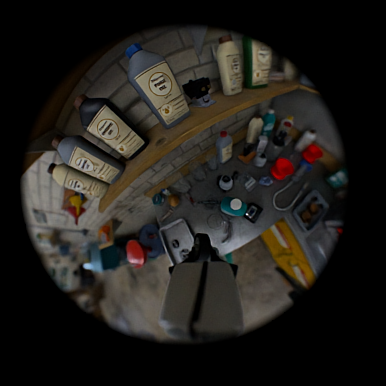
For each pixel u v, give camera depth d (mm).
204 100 205
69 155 112
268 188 376
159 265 1204
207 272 90
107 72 91
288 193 307
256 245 801
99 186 242
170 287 69
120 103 187
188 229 453
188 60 136
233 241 362
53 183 200
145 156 220
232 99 178
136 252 526
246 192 430
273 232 479
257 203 380
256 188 410
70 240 741
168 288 68
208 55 125
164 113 183
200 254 154
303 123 231
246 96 161
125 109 213
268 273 548
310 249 137
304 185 258
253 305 387
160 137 230
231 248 351
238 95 178
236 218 404
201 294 52
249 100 148
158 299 865
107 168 205
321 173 204
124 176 236
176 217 554
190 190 590
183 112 201
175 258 436
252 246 821
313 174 238
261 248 752
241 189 449
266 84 135
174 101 167
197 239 199
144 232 803
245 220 378
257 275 605
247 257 785
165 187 672
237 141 562
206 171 594
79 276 1275
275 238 468
